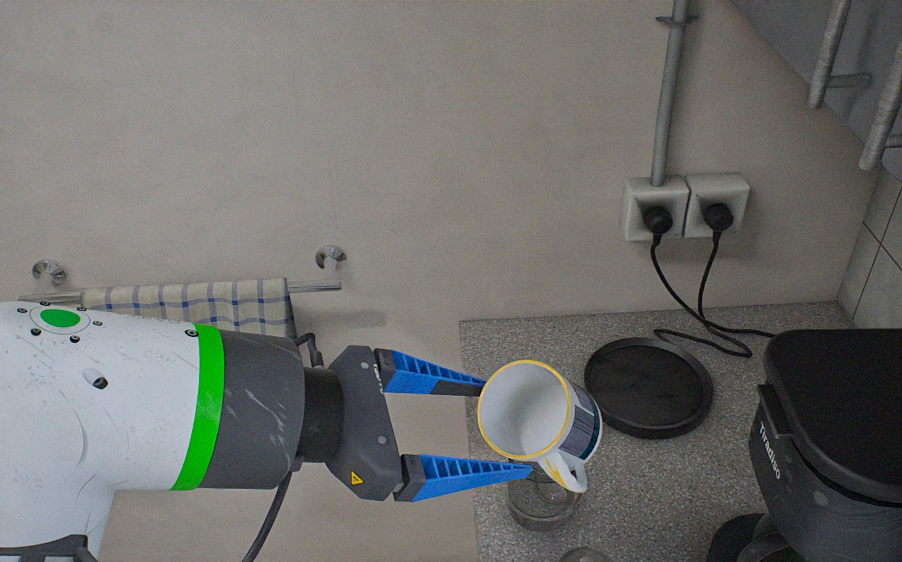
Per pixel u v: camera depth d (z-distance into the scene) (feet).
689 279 4.187
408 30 3.273
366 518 5.272
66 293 3.710
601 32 3.331
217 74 3.336
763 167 3.791
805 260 4.159
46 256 3.839
